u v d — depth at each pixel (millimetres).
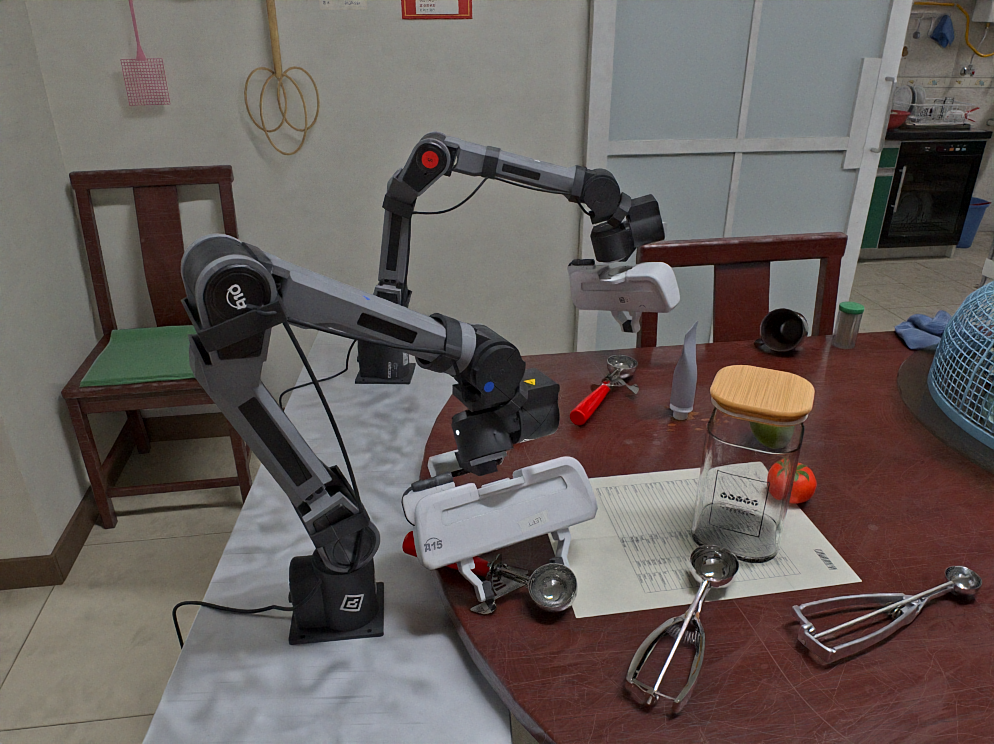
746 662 700
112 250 2204
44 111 1971
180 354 2043
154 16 1952
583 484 797
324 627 788
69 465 1986
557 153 2291
